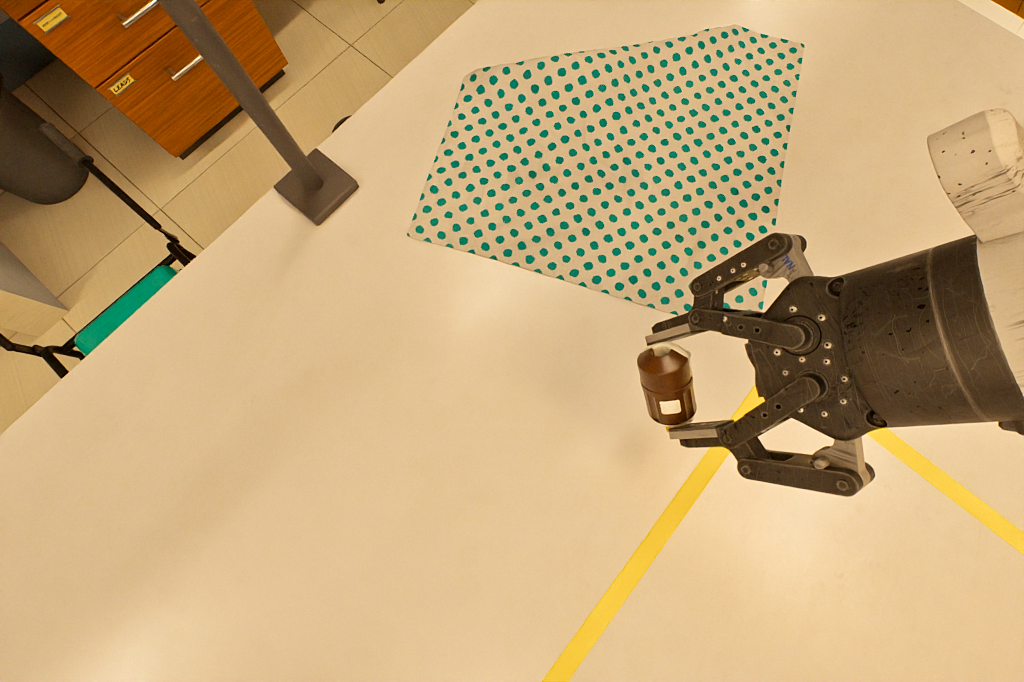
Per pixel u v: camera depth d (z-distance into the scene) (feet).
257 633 1.186
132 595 1.203
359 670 1.169
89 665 1.165
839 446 0.724
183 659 1.170
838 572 1.234
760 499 1.276
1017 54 1.639
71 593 1.203
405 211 1.469
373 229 1.454
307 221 1.457
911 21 1.668
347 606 1.202
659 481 1.284
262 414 1.315
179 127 4.079
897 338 0.565
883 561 1.242
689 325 0.905
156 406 1.318
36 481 1.266
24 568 1.215
